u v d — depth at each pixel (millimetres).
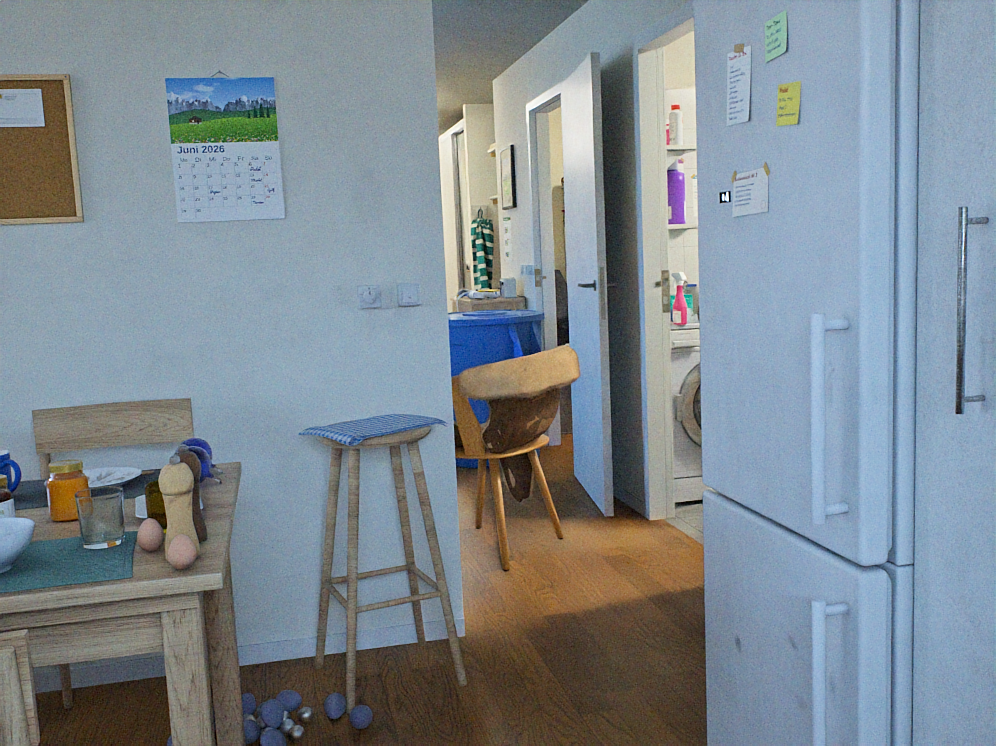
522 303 6105
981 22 1318
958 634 1455
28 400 2716
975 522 1401
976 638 1417
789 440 1726
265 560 2917
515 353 5354
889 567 1569
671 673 2739
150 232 2737
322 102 2801
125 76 2676
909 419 1522
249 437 2864
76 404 2745
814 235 1598
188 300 2781
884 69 1443
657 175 4103
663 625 3088
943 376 1446
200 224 2765
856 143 1466
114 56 2664
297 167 2807
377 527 2982
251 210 2785
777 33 1664
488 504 4677
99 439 2639
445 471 3010
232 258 2795
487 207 7733
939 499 1475
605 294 4214
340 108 2815
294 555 2935
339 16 2785
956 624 1458
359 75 2816
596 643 2971
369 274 2888
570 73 4955
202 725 1514
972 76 1342
